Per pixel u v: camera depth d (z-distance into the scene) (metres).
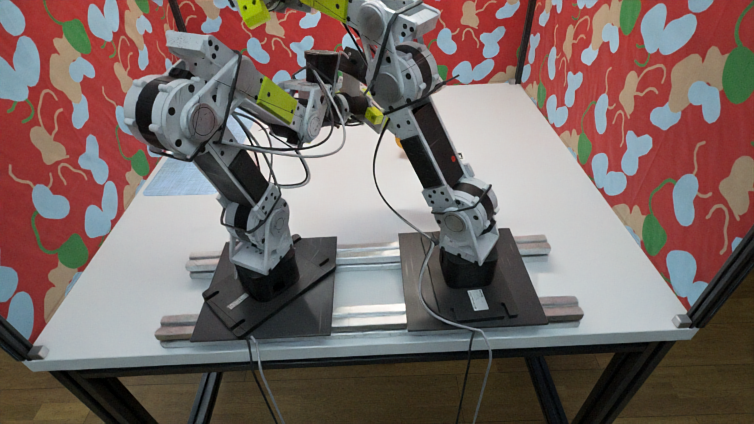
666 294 0.742
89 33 0.896
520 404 1.448
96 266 0.851
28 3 0.739
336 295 0.769
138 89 0.436
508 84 1.468
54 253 0.770
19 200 0.701
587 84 1.009
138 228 0.939
